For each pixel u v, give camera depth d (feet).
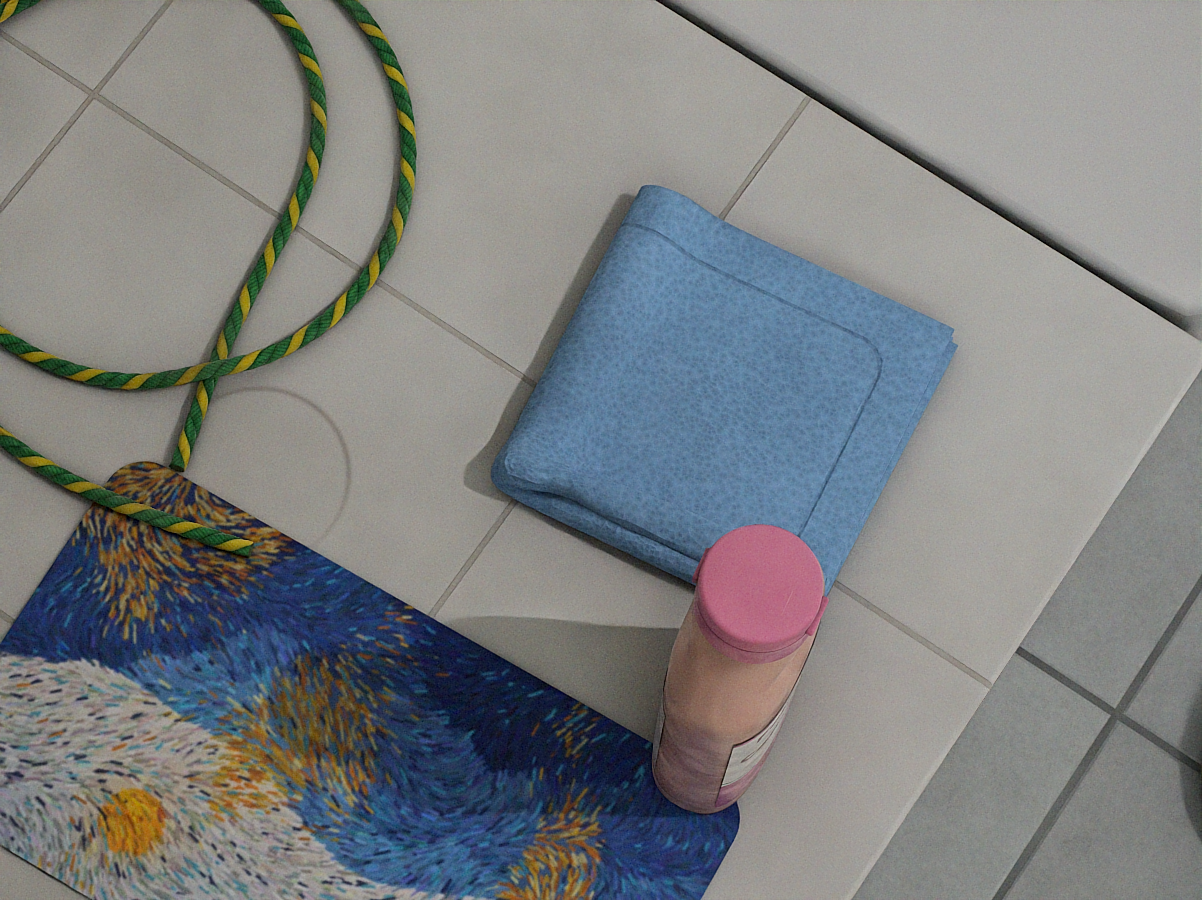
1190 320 3.713
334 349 3.659
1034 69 3.785
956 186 3.768
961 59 3.789
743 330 3.635
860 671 3.532
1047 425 3.632
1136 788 5.308
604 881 3.444
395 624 3.541
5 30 3.795
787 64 3.790
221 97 3.767
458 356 3.657
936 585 3.566
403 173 3.713
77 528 3.578
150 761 3.487
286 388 3.642
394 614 3.545
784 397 3.608
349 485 3.603
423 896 3.438
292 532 3.583
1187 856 5.269
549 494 3.565
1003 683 5.368
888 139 3.774
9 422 3.626
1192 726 5.345
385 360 3.655
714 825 3.466
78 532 3.576
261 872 3.446
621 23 3.803
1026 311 3.679
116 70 3.778
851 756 3.499
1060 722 5.346
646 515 3.511
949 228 3.714
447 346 3.661
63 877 3.443
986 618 3.553
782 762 3.496
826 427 3.595
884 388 3.610
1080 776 5.314
